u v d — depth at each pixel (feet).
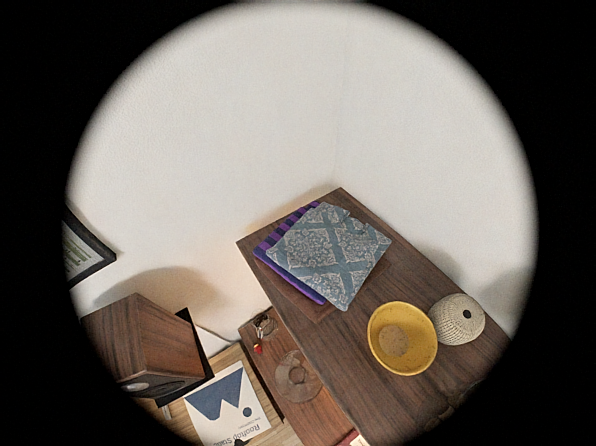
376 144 1.306
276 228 1.476
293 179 1.620
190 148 1.022
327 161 1.712
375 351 0.961
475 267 1.093
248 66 0.914
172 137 0.934
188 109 0.895
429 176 1.101
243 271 2.076
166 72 0.741
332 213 1.540
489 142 0.763
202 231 1.433
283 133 1.291
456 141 0.887
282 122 1.234
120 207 0.986
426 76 0.844
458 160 0.923
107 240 1.045
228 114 1.020
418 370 0.854
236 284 2.163
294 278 1.210
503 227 0.866
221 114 1.000
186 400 2.687
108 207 0.945
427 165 1.079
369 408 0.885
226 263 1.830
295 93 1.150
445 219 1.137
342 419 2.190
